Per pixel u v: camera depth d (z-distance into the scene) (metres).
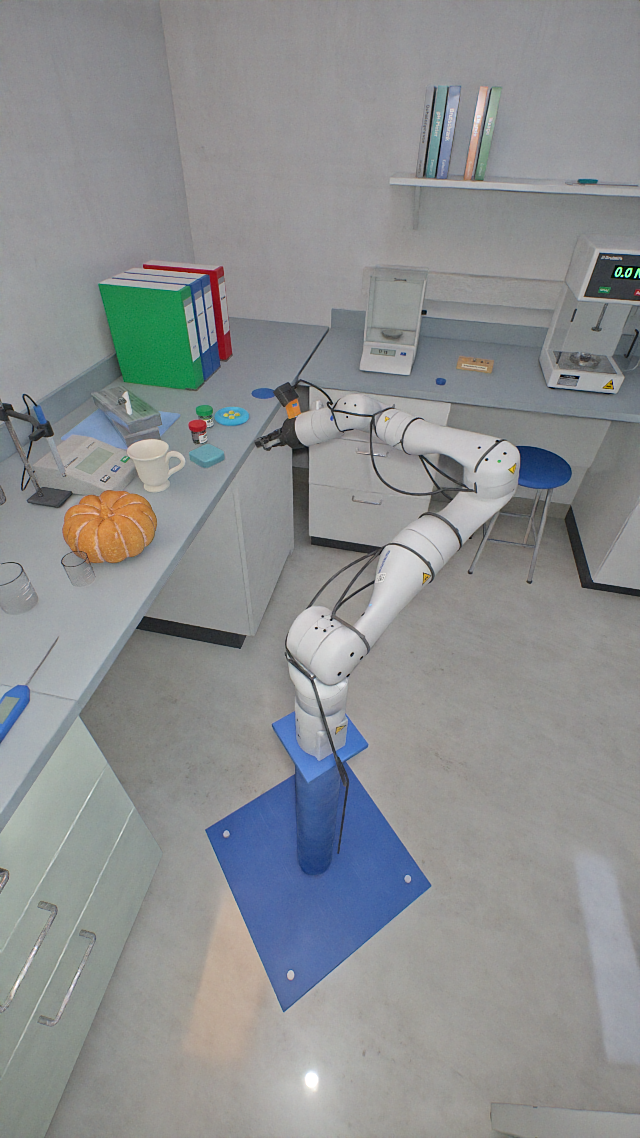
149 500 1.234
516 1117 0.946
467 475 0.828
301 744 0.905
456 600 2.250
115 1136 1.052
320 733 0.838
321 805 1.055
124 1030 1.170
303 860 1.347
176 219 2.046
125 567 1.049
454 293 2.074
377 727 1.766
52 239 1.420
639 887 1.419
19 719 0.782
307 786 0.999
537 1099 1.108
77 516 1.022
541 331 2.132
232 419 1.532
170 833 1.488
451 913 1.358
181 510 1.207
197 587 1.800
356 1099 1.099
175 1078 1.115
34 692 0.819
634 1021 1.208
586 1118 0.715
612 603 2.264
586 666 1.994
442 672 1.951
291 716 0.965
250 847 1.454
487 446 0.811
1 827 0.684
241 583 1.734
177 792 1.578
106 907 1.063
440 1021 1.196
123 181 1.683
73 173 1.460
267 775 1.626
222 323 1.853
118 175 1.654
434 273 2.049
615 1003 1.231
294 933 1.305
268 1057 1.143
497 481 0.800
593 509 2.351
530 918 1.355
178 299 1.531
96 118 1.516
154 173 1.848
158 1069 1.124
